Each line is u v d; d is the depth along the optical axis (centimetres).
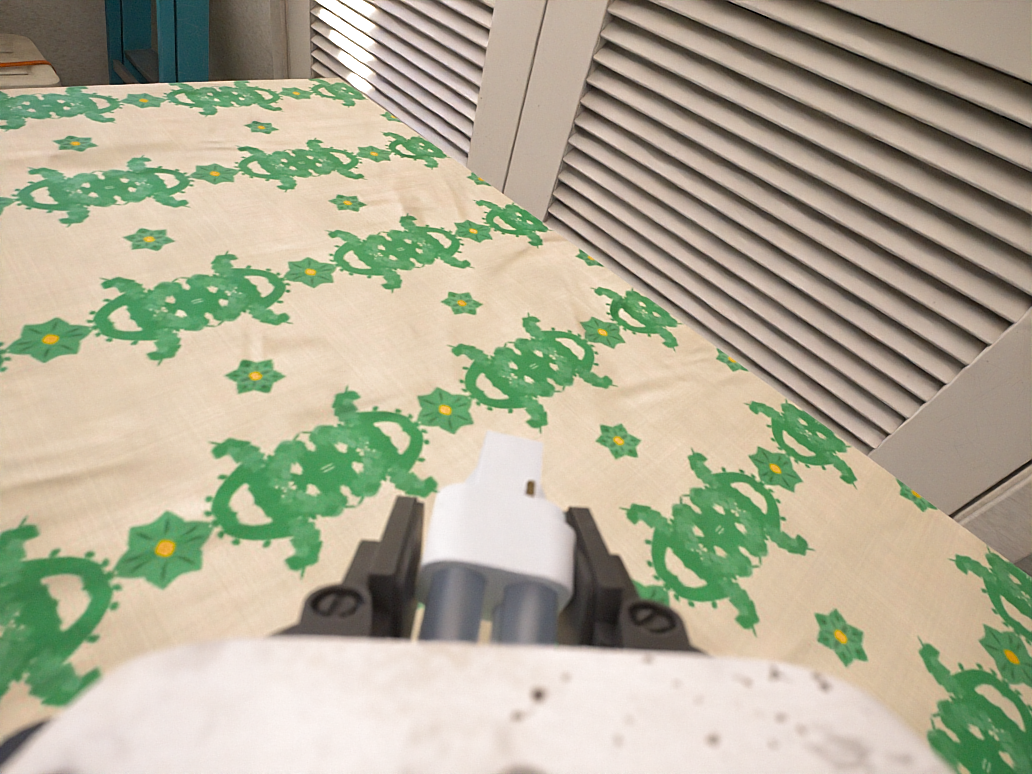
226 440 25.3
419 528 13.0
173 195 38.0
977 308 57.4
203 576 20.9
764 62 63.3
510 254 42.9
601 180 84.5
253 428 26.2
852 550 29.6
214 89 51.7
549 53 82.1
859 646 25.5
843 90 59.3
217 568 21.3
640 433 32.1
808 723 5.9
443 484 26.5
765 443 34.1
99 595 19.6
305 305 33.2
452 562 11.1
